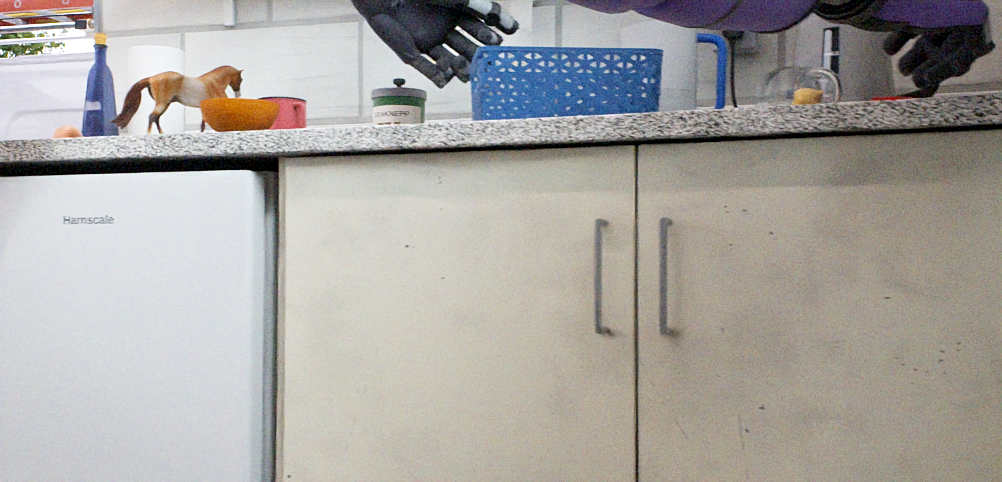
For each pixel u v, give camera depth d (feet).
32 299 6.066
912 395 4.718
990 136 4.656
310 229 5.606
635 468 5.072
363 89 7.638
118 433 5.877
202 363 5.736
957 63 4.596
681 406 5.009
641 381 5.068
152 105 7.427
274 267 5.895
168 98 6.380
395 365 5.443
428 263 5.405
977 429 4.640
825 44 5.865
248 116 5.854
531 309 5.237
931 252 4.711
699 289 4.999
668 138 5.016
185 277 5.782
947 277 4.689
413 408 5.407
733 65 6.650
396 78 7.163
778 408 4.881
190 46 8.066
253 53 7.908
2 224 6.139
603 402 5.119
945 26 4.253
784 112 4.845
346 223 5.546
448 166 5.387
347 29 7.689
